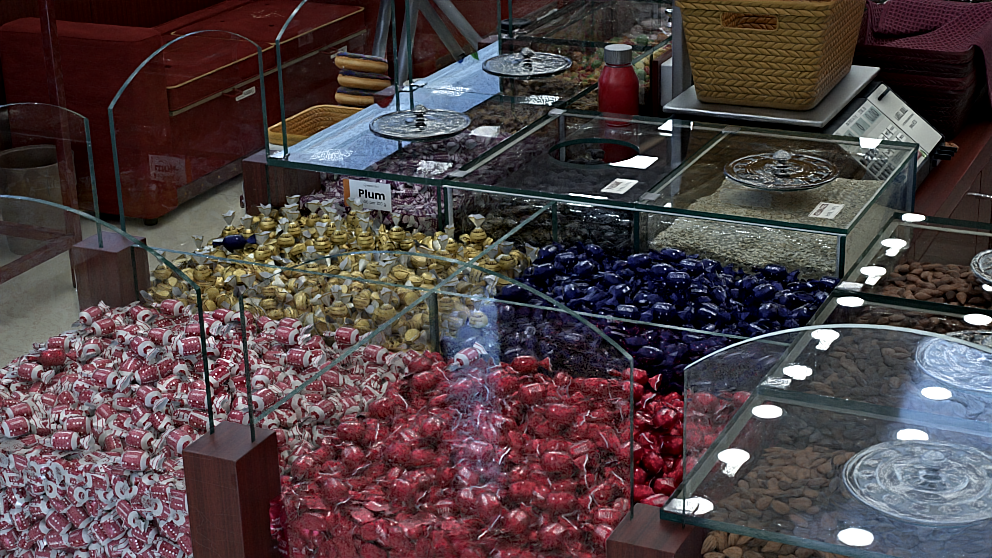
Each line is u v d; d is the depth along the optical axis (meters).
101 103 5.056
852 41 2.922
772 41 2.721
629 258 2.194
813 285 2.268
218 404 1.932
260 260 2.360
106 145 5.102
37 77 5.130
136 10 5.793
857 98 2.910
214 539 1.741
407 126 2.725
